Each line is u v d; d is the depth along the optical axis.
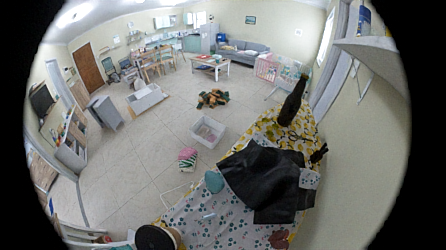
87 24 0.938
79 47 1.407
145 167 1.158
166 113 1.817
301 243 0.143
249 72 3.061
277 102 2.071
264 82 2.649
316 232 0.132
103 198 0.758
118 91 2.531
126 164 1.149
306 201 0.216
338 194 0.159
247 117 1.760
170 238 0.116
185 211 0.230
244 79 2.705
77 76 1.915
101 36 1.998
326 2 0.723
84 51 1.710
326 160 0.332
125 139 1.419
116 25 2.225
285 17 2.052
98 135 1.426
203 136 1.465
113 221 0.608
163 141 1.433
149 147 1.356
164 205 0.889
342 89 0.389
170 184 1.053
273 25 2.472
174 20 3.861
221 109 1.884
